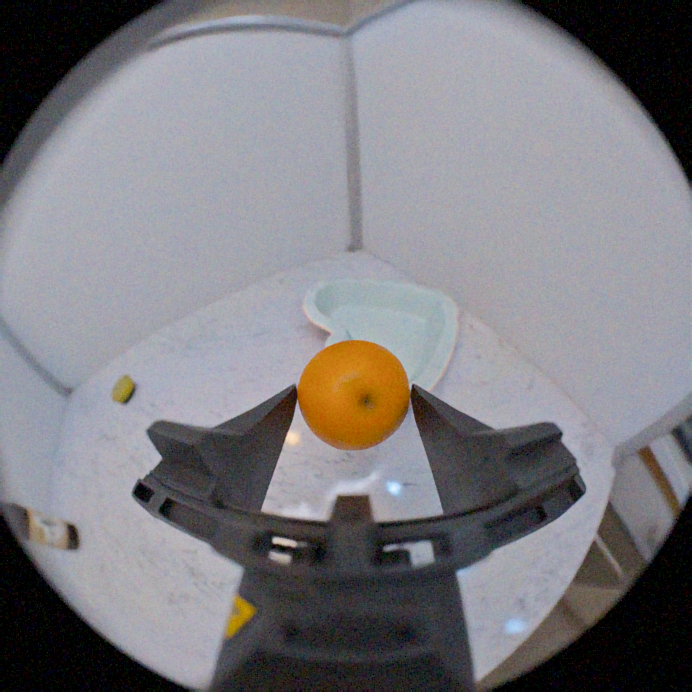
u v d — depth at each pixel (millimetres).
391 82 190
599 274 121
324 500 176
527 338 266
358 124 322
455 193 265
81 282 203
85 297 224
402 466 196
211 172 273
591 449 136
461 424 71
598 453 126
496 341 308
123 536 94
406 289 342
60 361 211
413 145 266
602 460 115
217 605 72
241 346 339
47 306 147
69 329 214
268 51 126
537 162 125
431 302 325
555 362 225
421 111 203
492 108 119
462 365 282
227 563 115
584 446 145
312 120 292
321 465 204
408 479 185
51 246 111
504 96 91
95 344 283
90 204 144
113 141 104
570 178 99
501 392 241
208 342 352
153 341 369
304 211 442
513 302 269
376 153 344
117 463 171
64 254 145
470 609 61
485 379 260
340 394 96
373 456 208
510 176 171
